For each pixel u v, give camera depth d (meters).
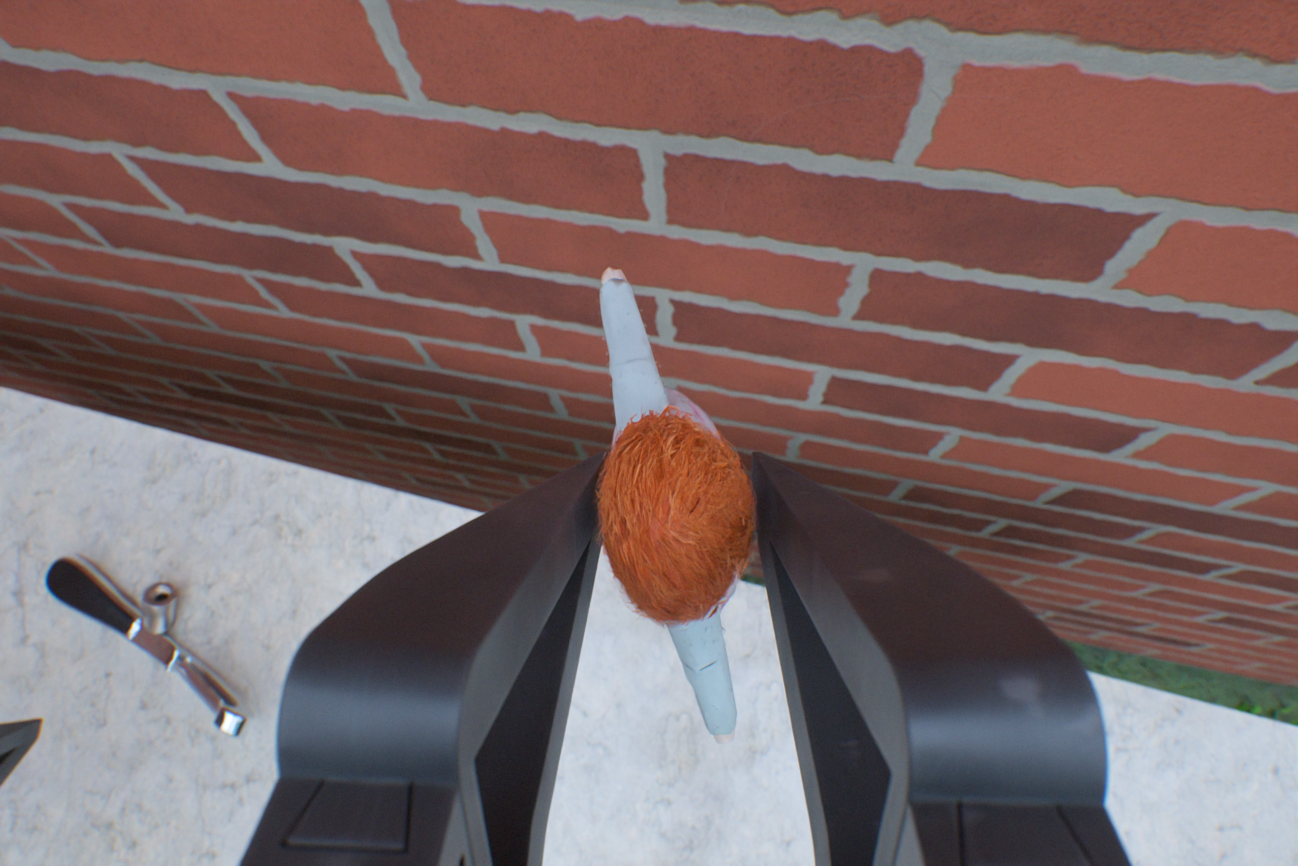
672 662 0.474
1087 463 0.526
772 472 0.130
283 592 0.505
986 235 0.323
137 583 0.515
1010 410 0.475
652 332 0.481
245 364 0.740
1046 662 0.071
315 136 0.361
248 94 0.342
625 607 0.485
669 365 0.523
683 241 0.377
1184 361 0.381
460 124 0.330
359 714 0.071
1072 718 0.068
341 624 0.078
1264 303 0.326
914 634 0.076
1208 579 0.721
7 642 0.511
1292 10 0.208
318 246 0.468
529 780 0.104
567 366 0.565
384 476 1.129
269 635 0.498
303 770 0.072
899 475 0.633
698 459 0.120
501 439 0.795
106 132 0.398
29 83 0.371
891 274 0.365
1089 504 0.601
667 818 0.450
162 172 0.424
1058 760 0.067
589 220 0.378
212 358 0.745
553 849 0.450
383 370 0.666
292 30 0.298
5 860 0.473
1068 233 0.311
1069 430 0.483
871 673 0.078
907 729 0.068
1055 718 0.068
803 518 0.108
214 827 0.468
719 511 0.119
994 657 0.072
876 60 0.252
